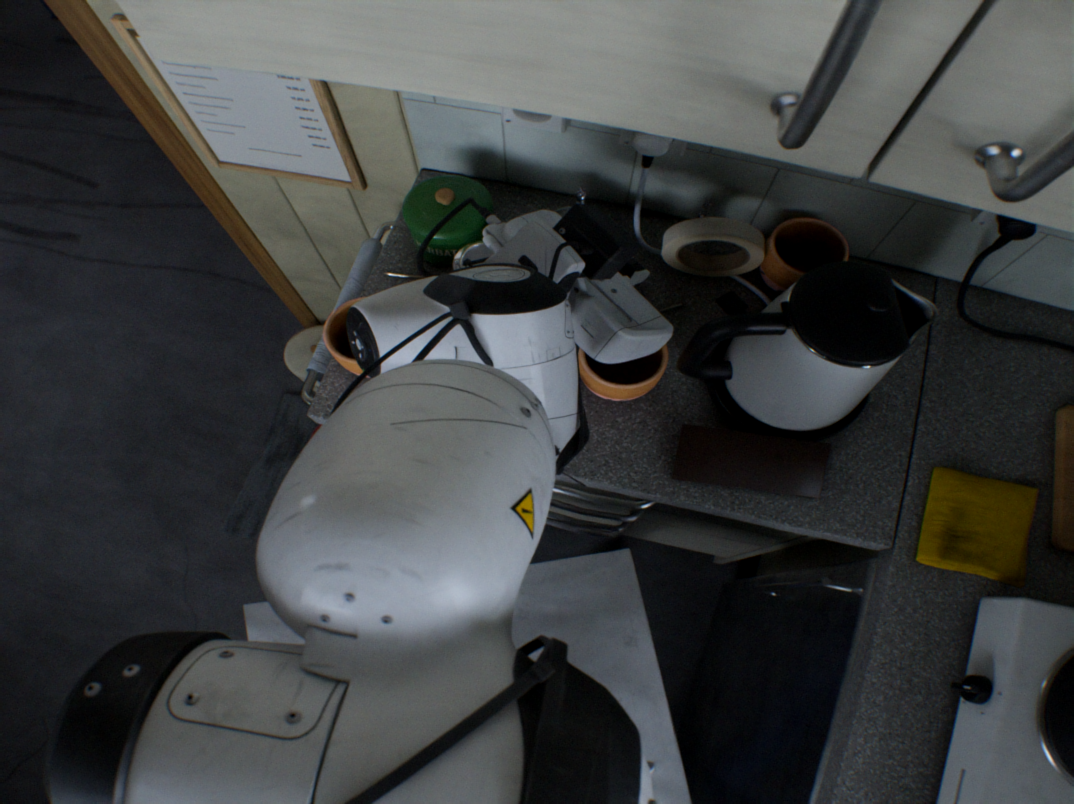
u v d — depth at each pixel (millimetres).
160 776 229
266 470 1761
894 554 812
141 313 1905
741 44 295
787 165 788
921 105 301
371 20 331
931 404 867
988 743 685
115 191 2032
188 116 958
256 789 226
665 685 1605
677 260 890
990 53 262
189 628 1651
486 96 371
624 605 911
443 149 922
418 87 376
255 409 1817
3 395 1838
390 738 239
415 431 292
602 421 864
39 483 1762
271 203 1191
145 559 1702
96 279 1941
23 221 2009
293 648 282
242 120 945
